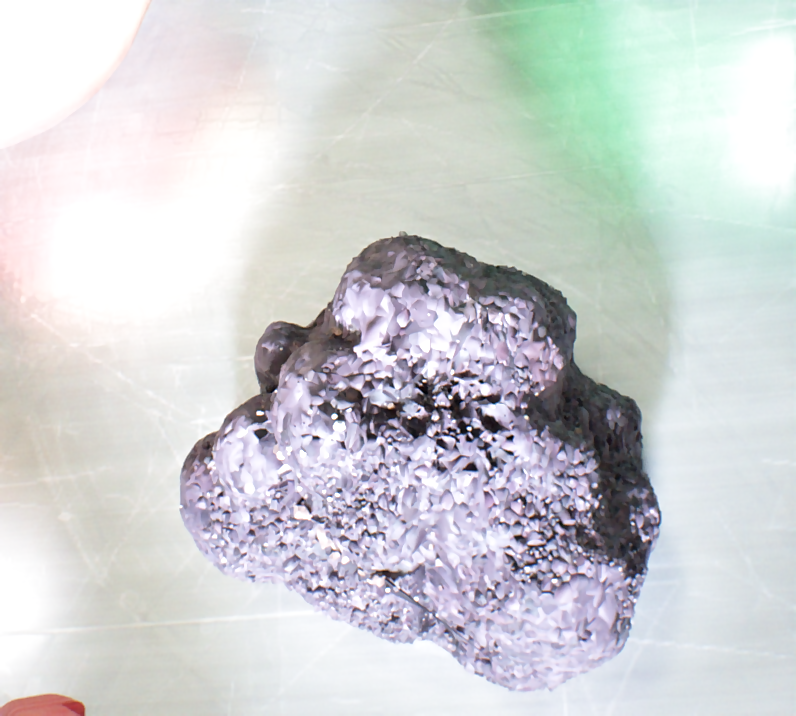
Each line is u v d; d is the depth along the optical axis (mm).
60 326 340
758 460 298
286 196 339
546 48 339
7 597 320
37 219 351
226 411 324
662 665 288
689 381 306
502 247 324
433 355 269
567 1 342
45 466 329
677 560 294
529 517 265
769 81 325
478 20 345
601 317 314
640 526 274
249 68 353
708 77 328
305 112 346
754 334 306
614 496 274
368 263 278
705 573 292
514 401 266
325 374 271
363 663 300
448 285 271
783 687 282
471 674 278
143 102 356
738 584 290
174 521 318
